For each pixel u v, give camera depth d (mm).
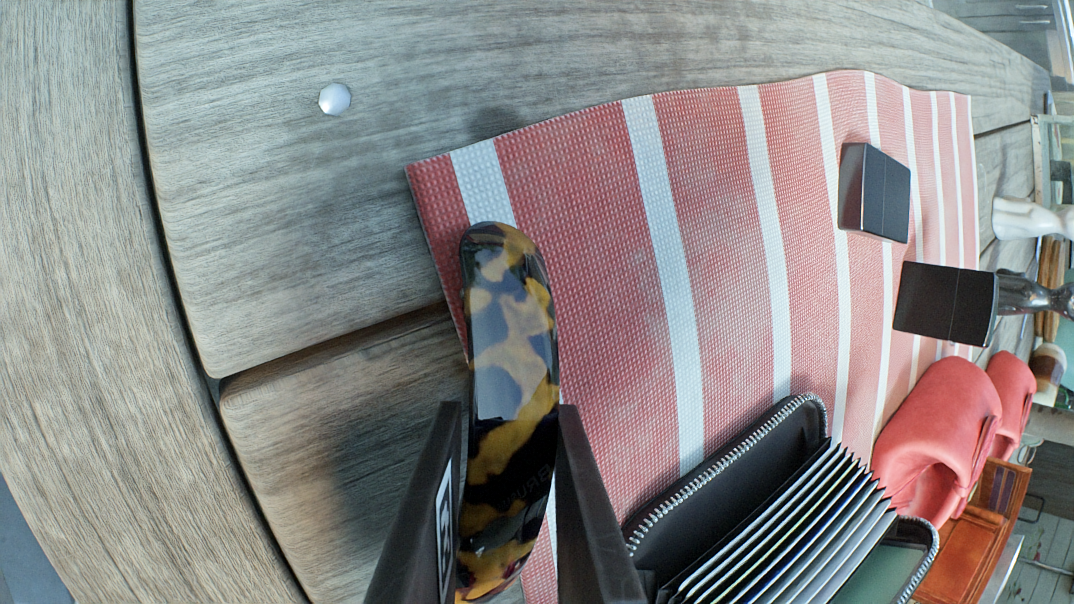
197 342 97
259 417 105
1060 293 329
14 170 68
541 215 133
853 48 215
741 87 167
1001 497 343
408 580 55
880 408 266
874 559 179
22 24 61
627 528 161
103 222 82
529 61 128
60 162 74
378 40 108
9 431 71
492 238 117
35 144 70
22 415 73
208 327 97
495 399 107
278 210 102
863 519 179
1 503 358
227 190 96
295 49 98
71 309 79
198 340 97
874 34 227
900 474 256
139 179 86
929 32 278
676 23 153
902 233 227
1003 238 400
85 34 71
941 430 240
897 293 259
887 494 259
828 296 214
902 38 249
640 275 154
